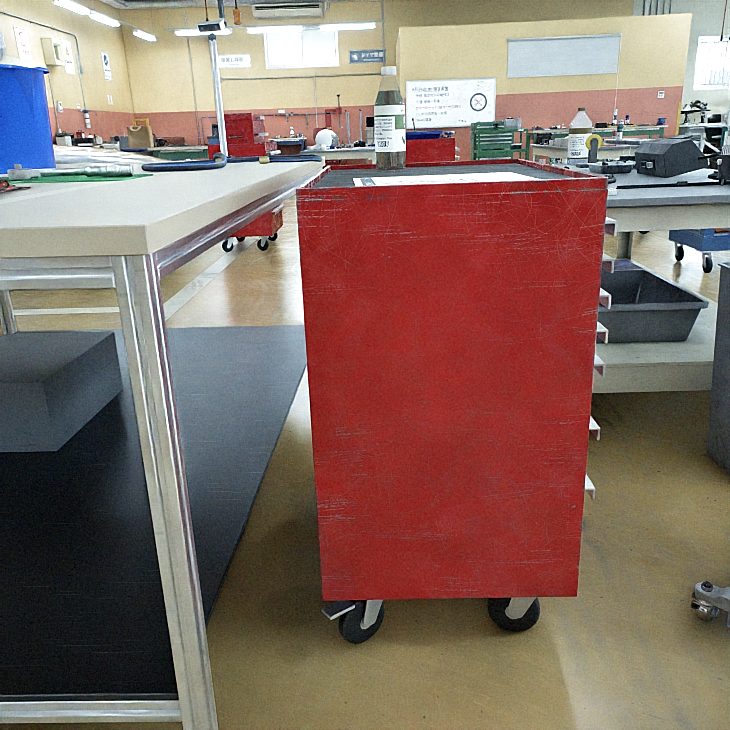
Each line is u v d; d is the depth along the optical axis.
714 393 1.972
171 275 4.966
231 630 1.392
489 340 1.096
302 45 16.898
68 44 13.918
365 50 16.876
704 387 2.144
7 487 1.513
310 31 16.795
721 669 1.256
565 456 1.160
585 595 1.458
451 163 1.652
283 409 1.879
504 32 13.636
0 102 1.826
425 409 1.136
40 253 0.736
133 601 1.126
